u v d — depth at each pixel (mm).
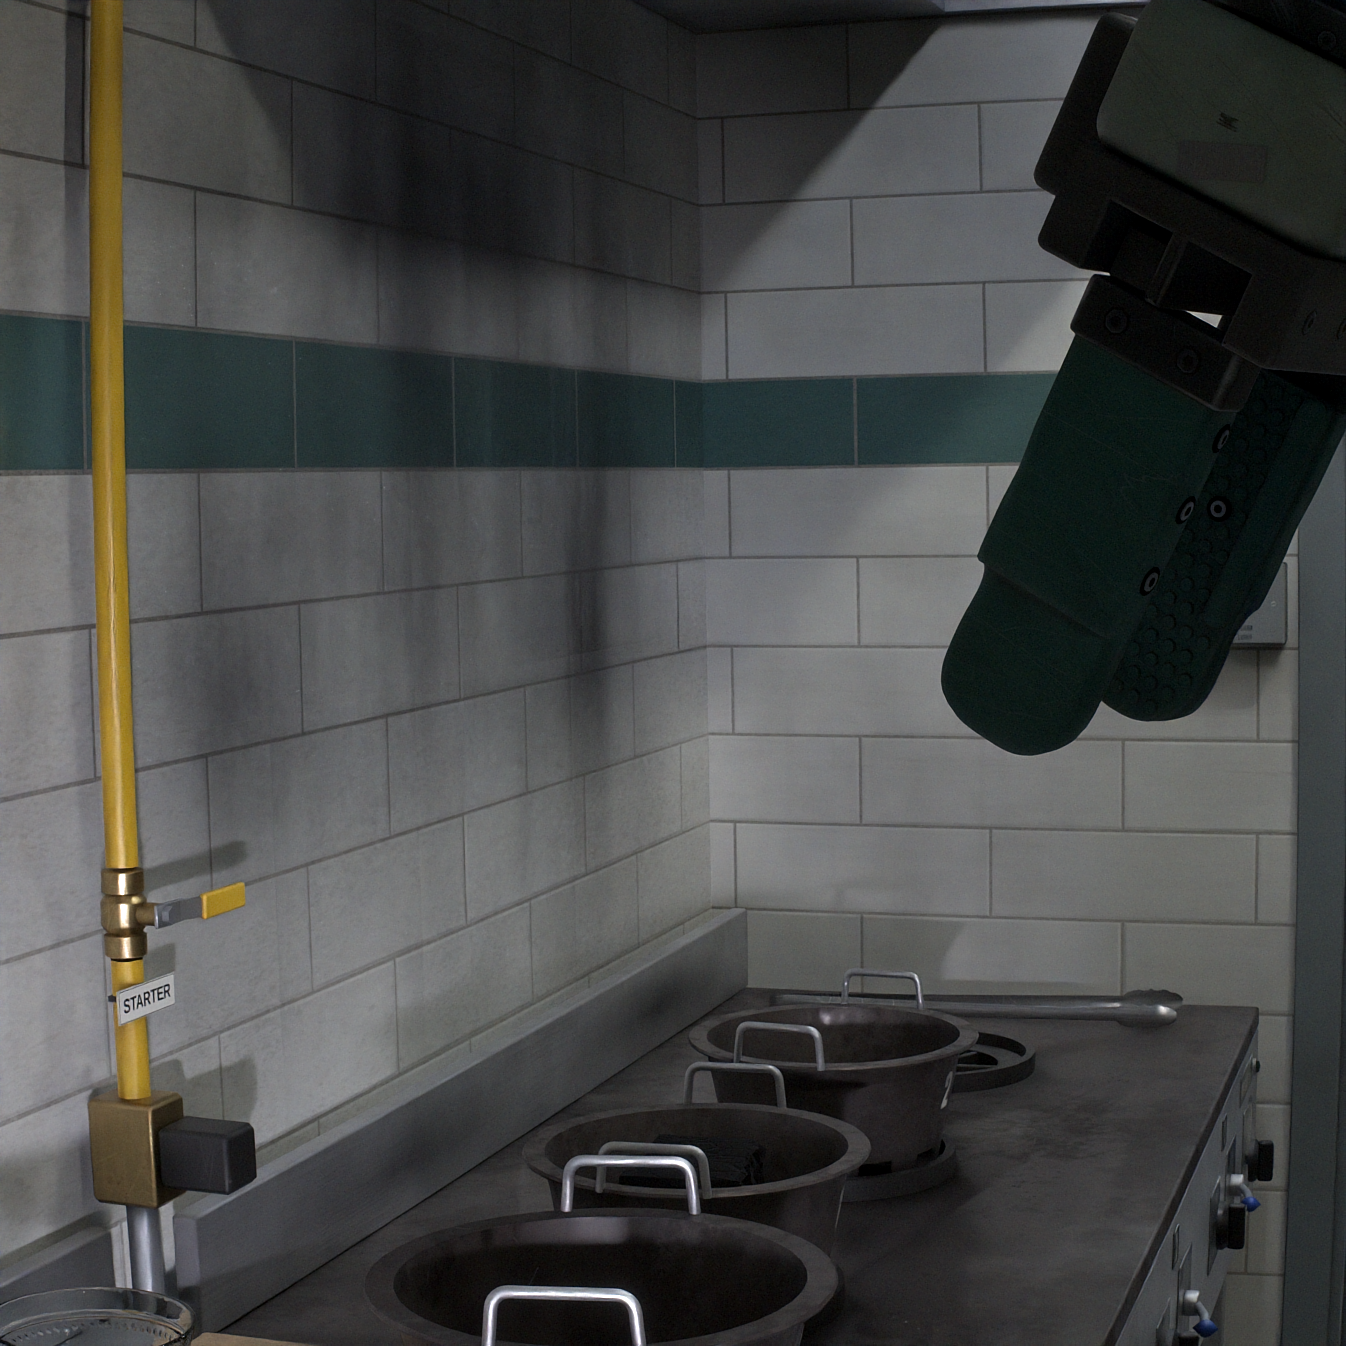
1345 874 2588
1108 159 400
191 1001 1700
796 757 2782
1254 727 2610
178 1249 1589
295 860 1852
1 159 1462
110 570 1515
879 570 2735
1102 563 418
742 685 2797
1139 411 411
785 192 2737
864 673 2749
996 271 2666
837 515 2746
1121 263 411
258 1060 1794
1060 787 2685
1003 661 434
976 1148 2059
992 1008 2553
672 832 2695
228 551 1745
